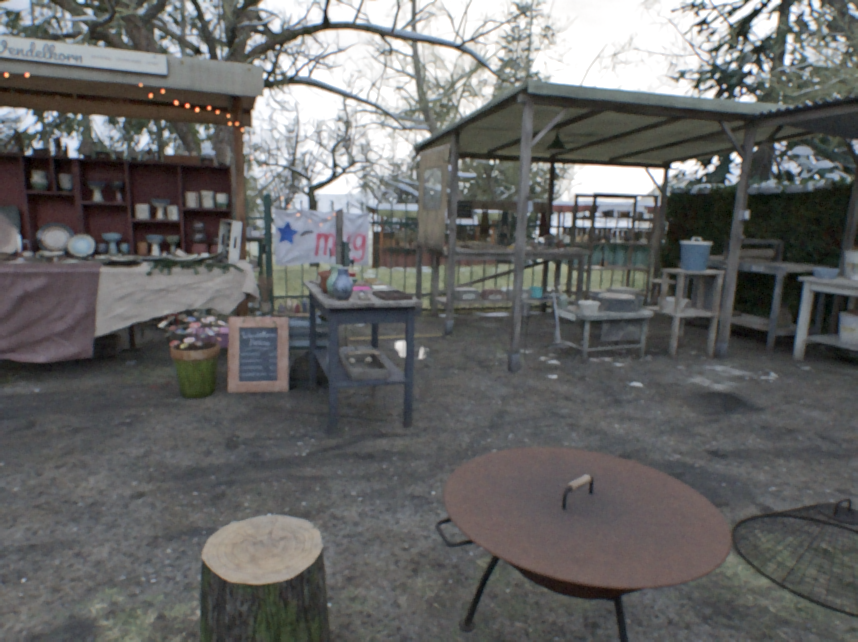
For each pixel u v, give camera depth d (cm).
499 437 331.4
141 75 351.8
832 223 598.1
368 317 324.3
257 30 851.7
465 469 184.0
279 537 164.1
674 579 131.8
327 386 417.8
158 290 420.5
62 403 369.1
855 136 521.9
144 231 485.8
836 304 570.1
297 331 408.3
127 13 669.5
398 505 251.7
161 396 386.8
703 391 432.9
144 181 479.1
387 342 563.6
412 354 335.9
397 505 251.6
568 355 531.9
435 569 207.7
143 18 757.6
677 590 200.9
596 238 727.5
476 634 176.7
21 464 283.2
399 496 259.6
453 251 592.3
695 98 462.5
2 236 445.5
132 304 417.7
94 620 179.4
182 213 472.5
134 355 489.5
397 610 186.1
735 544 228.5
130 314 418.0
